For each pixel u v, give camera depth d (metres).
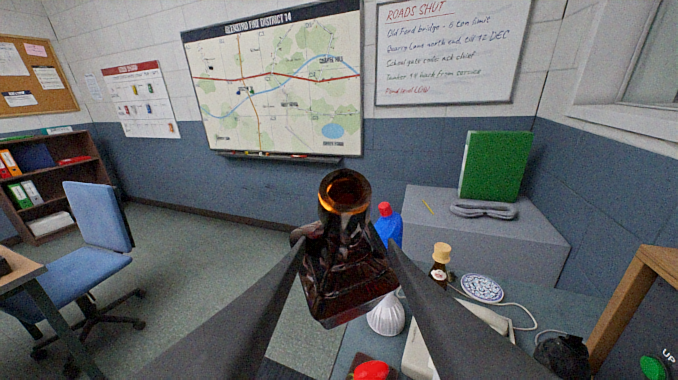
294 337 1.326
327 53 1.521
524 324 0.556
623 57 0.834
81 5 2.224
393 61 1.397
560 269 0.909
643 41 0.798
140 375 0.063
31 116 2.431
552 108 1.095
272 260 1.945
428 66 1.340
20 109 2.352
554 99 1.086
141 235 2.433
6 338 1.432
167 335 1.385
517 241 0.931
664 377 0.305
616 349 0.381
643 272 0.345
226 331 0.079
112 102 2.599
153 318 1.499
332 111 1.655
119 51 2.261
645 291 0.353
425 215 1.131
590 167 0.817
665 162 0.571
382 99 1.500
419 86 1.394
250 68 1.774
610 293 0.689
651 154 0.608
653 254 0.327
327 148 1.779
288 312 1.478
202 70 1.950
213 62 1.880
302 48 1.570
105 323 1.486
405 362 0.462
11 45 2.266
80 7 2.239
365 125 1.620
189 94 2.125
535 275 0.953
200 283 1.755
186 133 2.331
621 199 0.683
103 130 2.872
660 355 0.316
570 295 0.621
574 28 0.986
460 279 0.693
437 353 0.079
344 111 1.622
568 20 1.035
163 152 2.585
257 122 1.935
